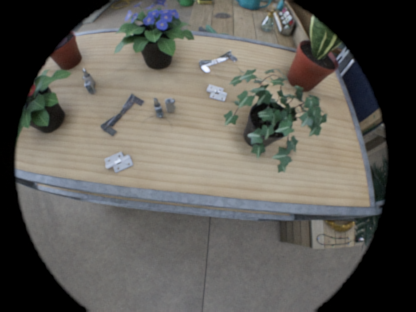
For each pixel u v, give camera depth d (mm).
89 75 380
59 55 362
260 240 1255
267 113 251
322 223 934
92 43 472
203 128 385
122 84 415
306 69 377
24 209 1178
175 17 325
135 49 340
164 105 400
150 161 349
